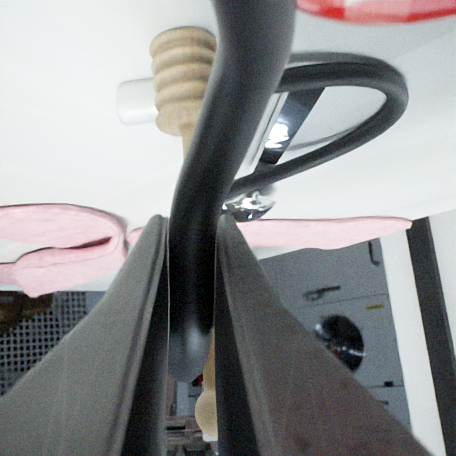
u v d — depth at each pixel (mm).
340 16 63
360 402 56
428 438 592
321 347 64
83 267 446
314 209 394
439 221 601
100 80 187
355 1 61
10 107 199
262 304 72
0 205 309
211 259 90
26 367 2969
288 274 3482
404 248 627
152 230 90
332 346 3202
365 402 56
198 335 95
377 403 56
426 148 290
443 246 596
